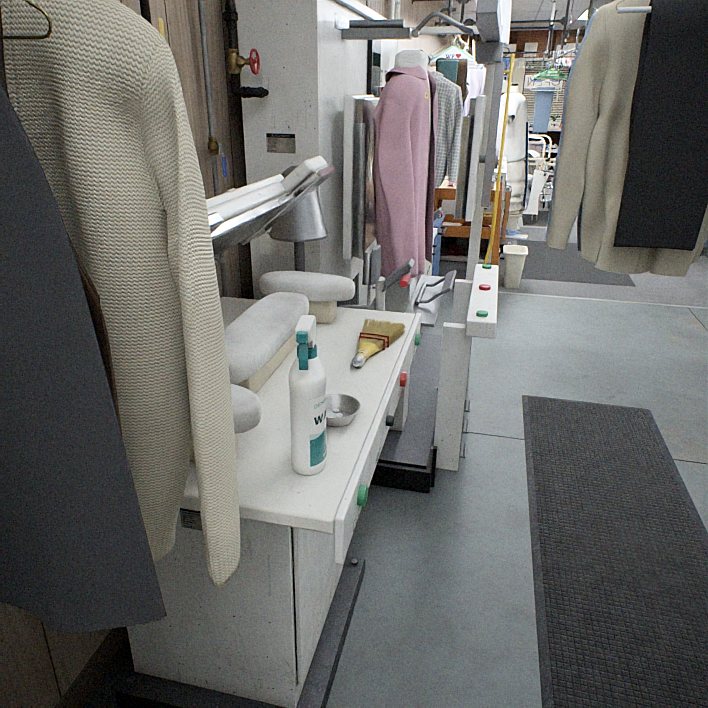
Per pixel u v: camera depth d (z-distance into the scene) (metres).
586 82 1.581
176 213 0.633
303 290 1.594
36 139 0.605
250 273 2.310
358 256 2.171
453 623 1.771
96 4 0.544
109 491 0.512
